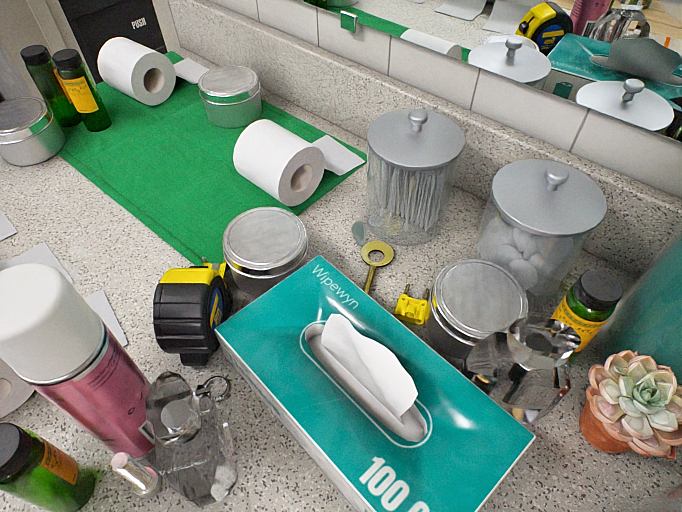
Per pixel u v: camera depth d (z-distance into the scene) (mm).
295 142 492
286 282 402
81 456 360
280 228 440
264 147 493
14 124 553
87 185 560
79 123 639
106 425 302
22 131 550
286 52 611
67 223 520
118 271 475
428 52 492
